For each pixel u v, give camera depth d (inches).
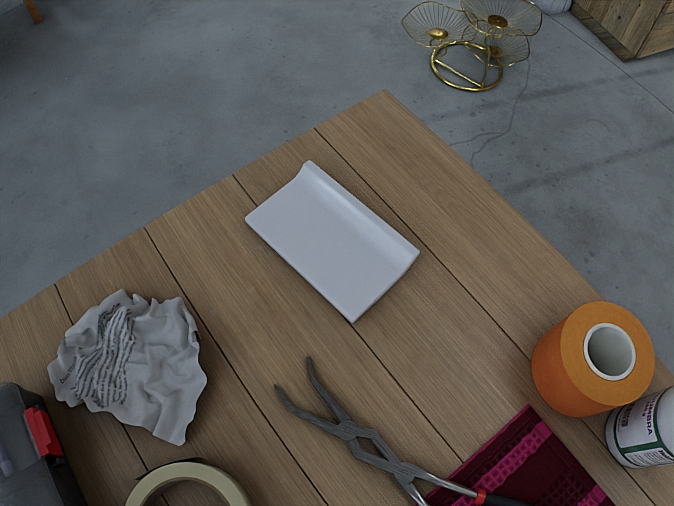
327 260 17.16
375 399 15.29
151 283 17.13
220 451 14.43
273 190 19.08
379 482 14.06
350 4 73.34
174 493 13.75
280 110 61.95
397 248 17.09
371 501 13.78
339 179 19.36
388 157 19.92
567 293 17.08
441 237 18.15
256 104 62.47
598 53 69.55
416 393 15.38
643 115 63.31
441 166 19.74
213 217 18.47
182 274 17.31
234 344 16.11
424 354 16.01
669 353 46.61
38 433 12.56
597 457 14.26
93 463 14.06
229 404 15.15
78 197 55.42
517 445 14.44
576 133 61.03
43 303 16.65
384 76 65.21
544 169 57.96
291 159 19.83
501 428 14.82
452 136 60.16
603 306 14.21
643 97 65.17
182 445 14.48
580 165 58.43
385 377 15.63
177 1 74.22
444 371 15.73
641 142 60.75
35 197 55.44
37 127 61.07
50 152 58.86
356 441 14.46
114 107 62.51
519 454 14.31
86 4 75.00
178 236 18.06
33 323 16.27
